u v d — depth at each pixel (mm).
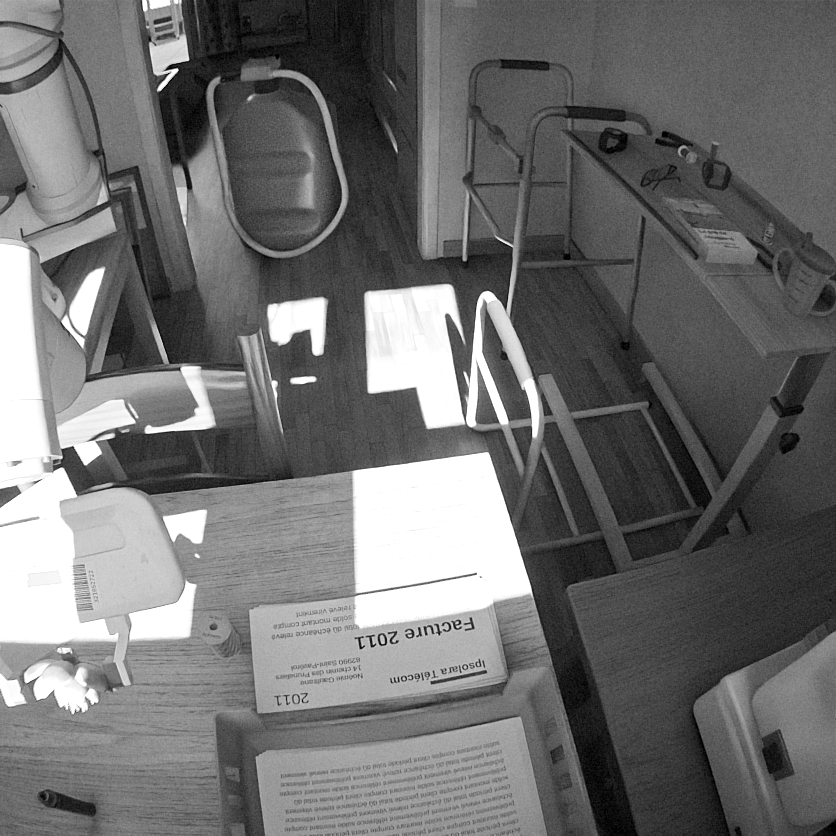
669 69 1275
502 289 2102
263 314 2027
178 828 354
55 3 367
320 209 2199
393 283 2133
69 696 280
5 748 378
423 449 1602
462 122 1839
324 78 4325
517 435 1629
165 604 309
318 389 1766
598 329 1946
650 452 1573
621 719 433
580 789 326
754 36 901
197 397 600
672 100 1312
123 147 1676
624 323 1883
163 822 356
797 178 932
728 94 1072
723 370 1365
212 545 544
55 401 406
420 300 2058
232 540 548
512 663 460
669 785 383
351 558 536
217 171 2968
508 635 478
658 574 530
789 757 281
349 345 1899
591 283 2094
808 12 713
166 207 1875
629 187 972
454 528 556
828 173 834
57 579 286
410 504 576
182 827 355
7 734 388
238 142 1955
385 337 1923
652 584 523
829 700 252
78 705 285
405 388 1761
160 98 2060
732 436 1355
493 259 2243
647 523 1390
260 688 441
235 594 509
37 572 283
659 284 1630
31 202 633
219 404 608
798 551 529
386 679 449
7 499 1480
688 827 351
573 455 1466
